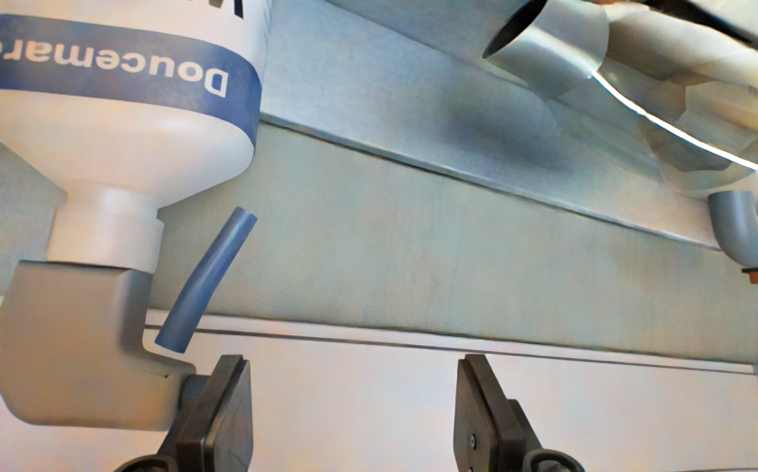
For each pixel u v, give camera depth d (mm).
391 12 344
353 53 342
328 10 336
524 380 363
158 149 171
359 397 295
